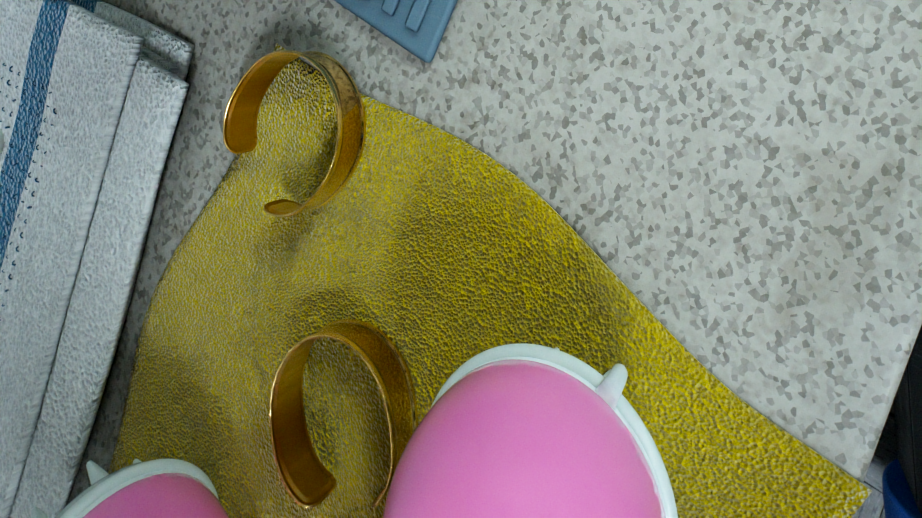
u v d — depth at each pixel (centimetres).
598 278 22.2
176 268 29.4
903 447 84.0
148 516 22.9
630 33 22.5
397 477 16.7
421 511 15.4
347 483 25.4
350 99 25.4
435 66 25.2
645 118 22.1
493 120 24.2
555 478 15.0
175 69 29.2
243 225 28.1
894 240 19.1
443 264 24.5
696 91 21.5
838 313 19.5
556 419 16.2
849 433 19.2
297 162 27.3
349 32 26.8
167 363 29.2
